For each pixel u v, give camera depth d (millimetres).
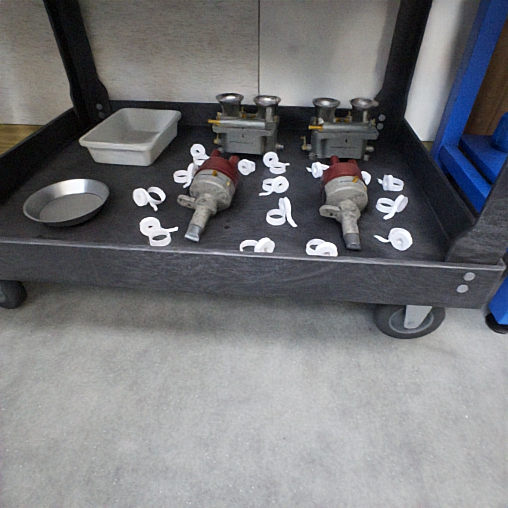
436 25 870
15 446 512
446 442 526
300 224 656
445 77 945
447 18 859
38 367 612
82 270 531
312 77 971
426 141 1067
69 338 660
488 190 763
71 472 488
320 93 997
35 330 673
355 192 618
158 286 542
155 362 625
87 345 649
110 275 534
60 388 583
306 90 994
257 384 596
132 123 983
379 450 517
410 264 479
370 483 483
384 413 560
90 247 499
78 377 599
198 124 1026
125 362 624
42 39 953
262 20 891
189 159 857
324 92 994
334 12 868
